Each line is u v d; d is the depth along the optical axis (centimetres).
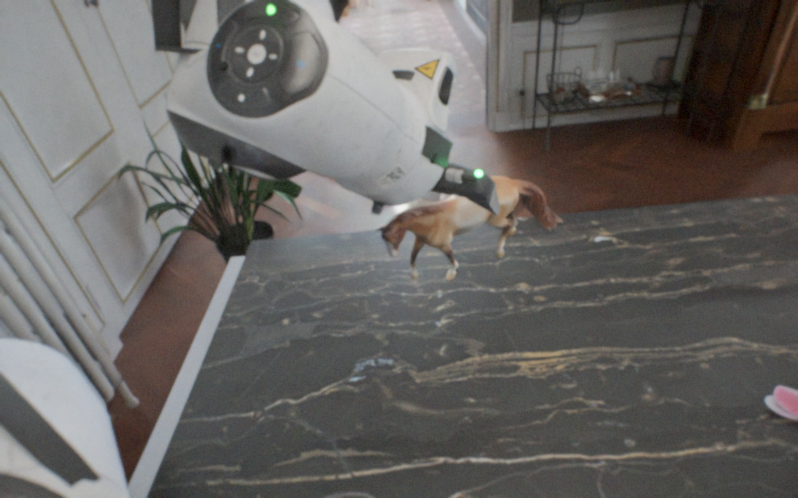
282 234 246.4
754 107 258.8
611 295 80.2
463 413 64.6
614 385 66.0
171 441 65.1
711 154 273.6
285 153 29.6
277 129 26.7
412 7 725.7
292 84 25.5
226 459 62.2
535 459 58.5
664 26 293.3
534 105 314.3
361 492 57.1
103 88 201.2
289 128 26.7
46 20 173.4
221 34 26.9
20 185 152.4
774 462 55.8
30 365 25.2
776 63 245.8
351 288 87.8
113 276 196.6
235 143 32.1
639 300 78.7
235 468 61.1
